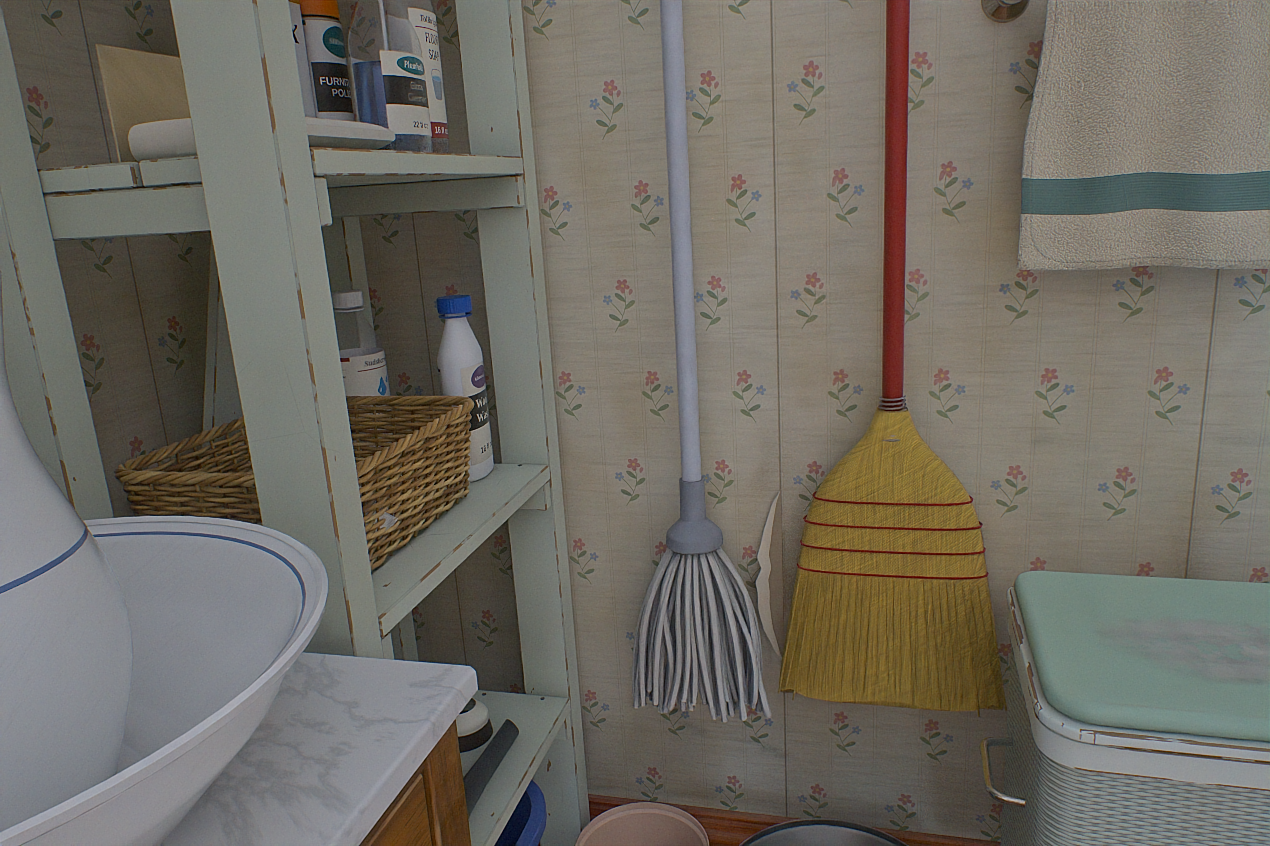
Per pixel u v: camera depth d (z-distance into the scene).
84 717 0.431
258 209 0.603
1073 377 0.995
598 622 1.226
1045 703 0.763
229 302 0.628
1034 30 0.918
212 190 0.608
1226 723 0.697
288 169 0.599
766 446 1.102
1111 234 0.877
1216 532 1.001
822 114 0.988
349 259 1.088
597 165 1.063
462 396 0.981
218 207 0.610
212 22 0.576
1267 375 0.948
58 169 0.679
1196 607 0.868
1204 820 0.726
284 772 0.525
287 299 0.616
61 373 0.702
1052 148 0.876
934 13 0.936
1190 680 0.749
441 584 1.273
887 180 0.940
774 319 1.059
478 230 1.036
